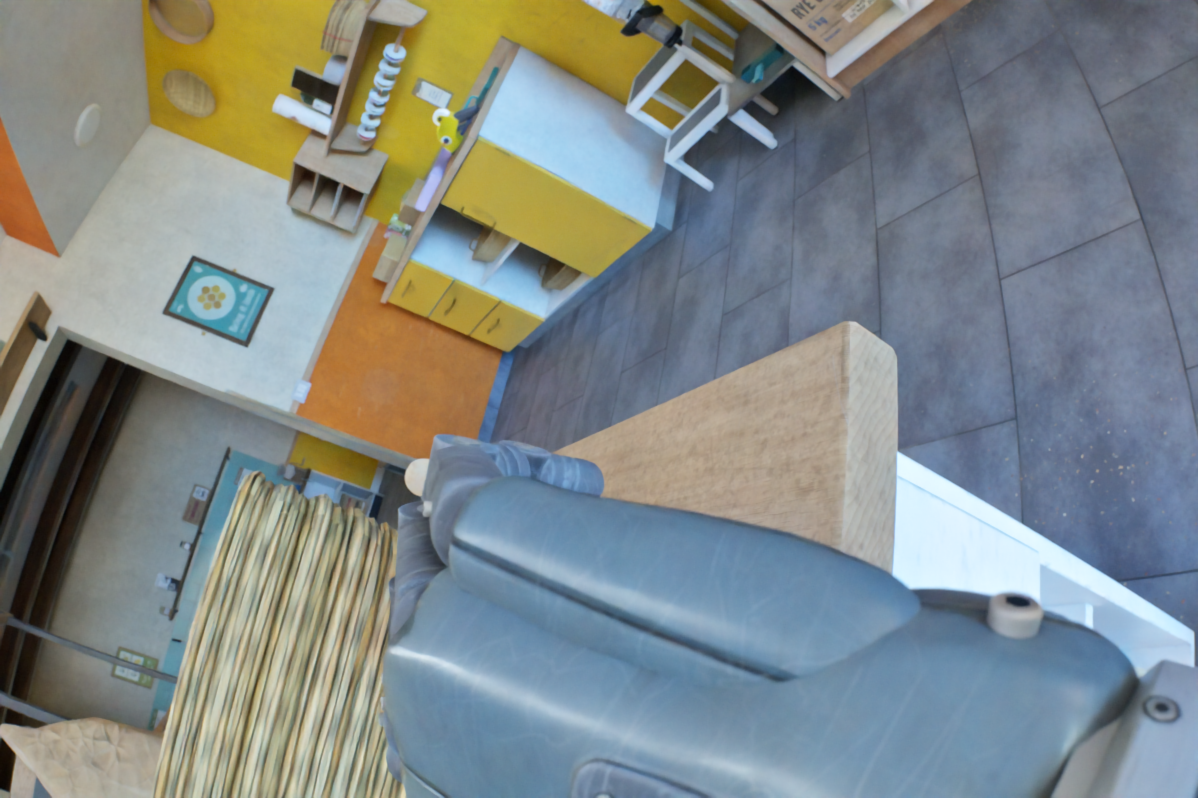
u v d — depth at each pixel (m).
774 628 0.064
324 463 6.873
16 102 1.679
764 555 0.070
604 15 2.150
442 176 2.568
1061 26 1.040
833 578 0.066
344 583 0.331
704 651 0.066
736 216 2.070
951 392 1.091
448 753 0.082
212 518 6.078
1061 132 1.001
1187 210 0.736
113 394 5.239
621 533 0.076
